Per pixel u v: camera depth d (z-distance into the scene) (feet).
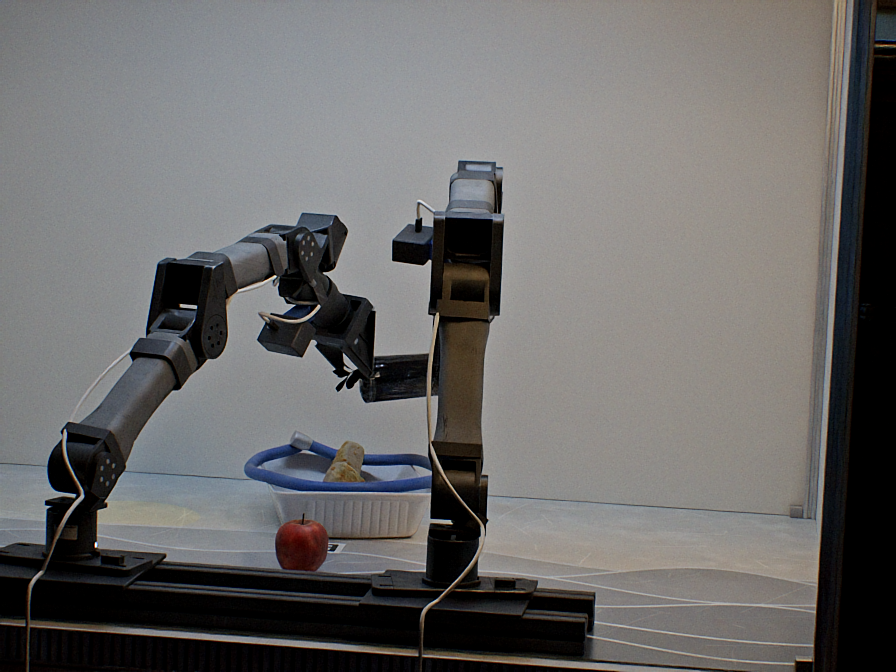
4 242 11.950
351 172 11.648
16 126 11.876
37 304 11.959
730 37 11.306
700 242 11.432
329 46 11.597
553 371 11.606
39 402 12.013
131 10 11.724
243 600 8.663
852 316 8.189
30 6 11.798
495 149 11.530
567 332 11.575
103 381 11.951
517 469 11.685
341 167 11.653
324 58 11.607
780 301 11.405
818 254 11.292
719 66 11.328
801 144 11.310
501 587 8.755
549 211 11.524
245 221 11.754
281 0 11.608
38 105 11.847
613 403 11.579
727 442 11.516
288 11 11.609
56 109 11.835
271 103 11.670
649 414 11.558
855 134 8.133
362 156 11.631
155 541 10.242
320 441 11.818
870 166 16.290
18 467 11.975
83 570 8.861
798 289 11.386
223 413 11.876
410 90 11.561
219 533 10.479
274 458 11.193
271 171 11.707
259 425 11.855
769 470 11.501
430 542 8.738
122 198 11.834
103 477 8.950
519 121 11.498
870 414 15.882
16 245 11.942
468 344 8.978
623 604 9.375
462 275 9.074
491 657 8.461
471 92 11.518
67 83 11.813
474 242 9.194
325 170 11.666
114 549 10.036
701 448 11.538
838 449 8.243
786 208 11.353
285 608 8.642
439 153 11.573
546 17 11.425
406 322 11.688
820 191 11.321
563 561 10.174
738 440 11.507
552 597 8.885
